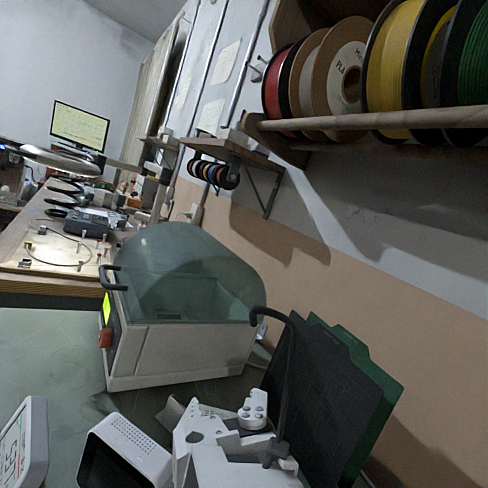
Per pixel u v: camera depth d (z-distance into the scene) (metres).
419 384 0.437
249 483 0.137
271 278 0.782
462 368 0.396
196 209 1.242
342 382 0.373
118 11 3.059
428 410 0.421
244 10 1.306
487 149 0.349
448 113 0.292
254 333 0.549
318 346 0.418
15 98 3.117
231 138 0.777
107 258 0.814
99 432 0.287
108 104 3.565
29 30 2.987
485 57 0.281
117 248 0.944
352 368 0.365
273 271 0.780
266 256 0.819
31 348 0.460
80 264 0.671
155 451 0.289
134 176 2.260
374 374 0.386
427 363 0.433
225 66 1.364
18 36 2.962
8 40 2.936
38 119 3.277
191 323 0.456
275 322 0.735
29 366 0.426
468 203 0.426
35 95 3.191
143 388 0.462
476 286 0.400
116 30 3.349
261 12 1.111
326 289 0.618
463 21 0.280
